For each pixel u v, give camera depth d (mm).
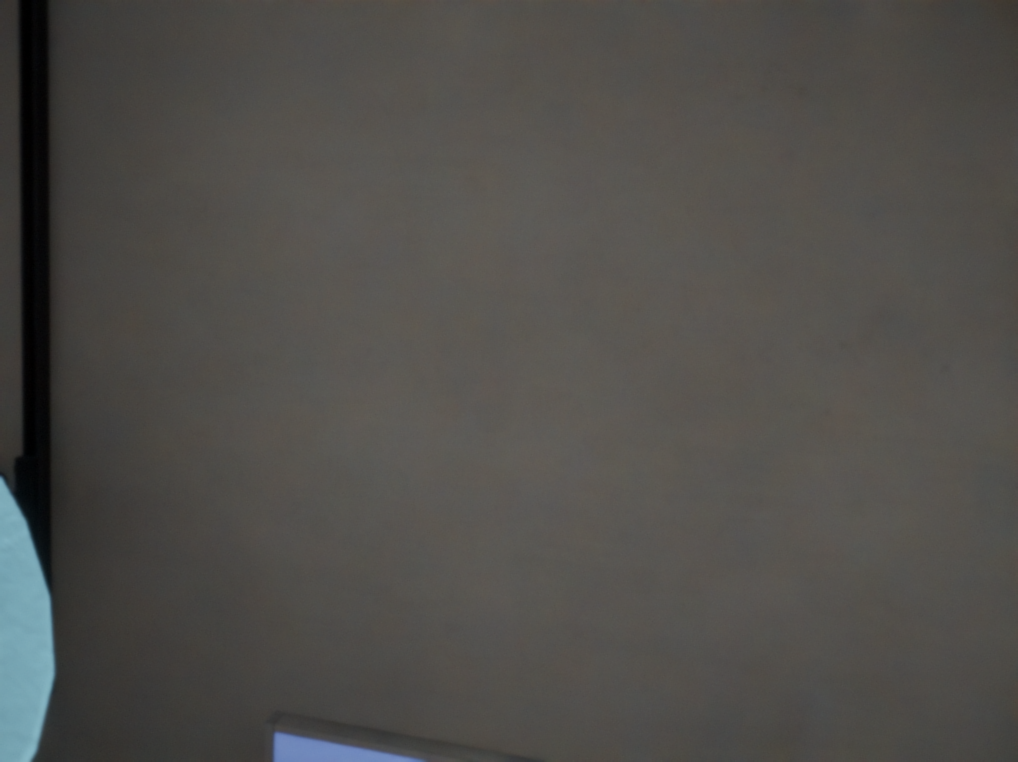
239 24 1522
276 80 1519
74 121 1612
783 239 1369
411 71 1466
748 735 1471
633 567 1481
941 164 1309
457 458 1526
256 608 1645
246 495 1623
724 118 1368
